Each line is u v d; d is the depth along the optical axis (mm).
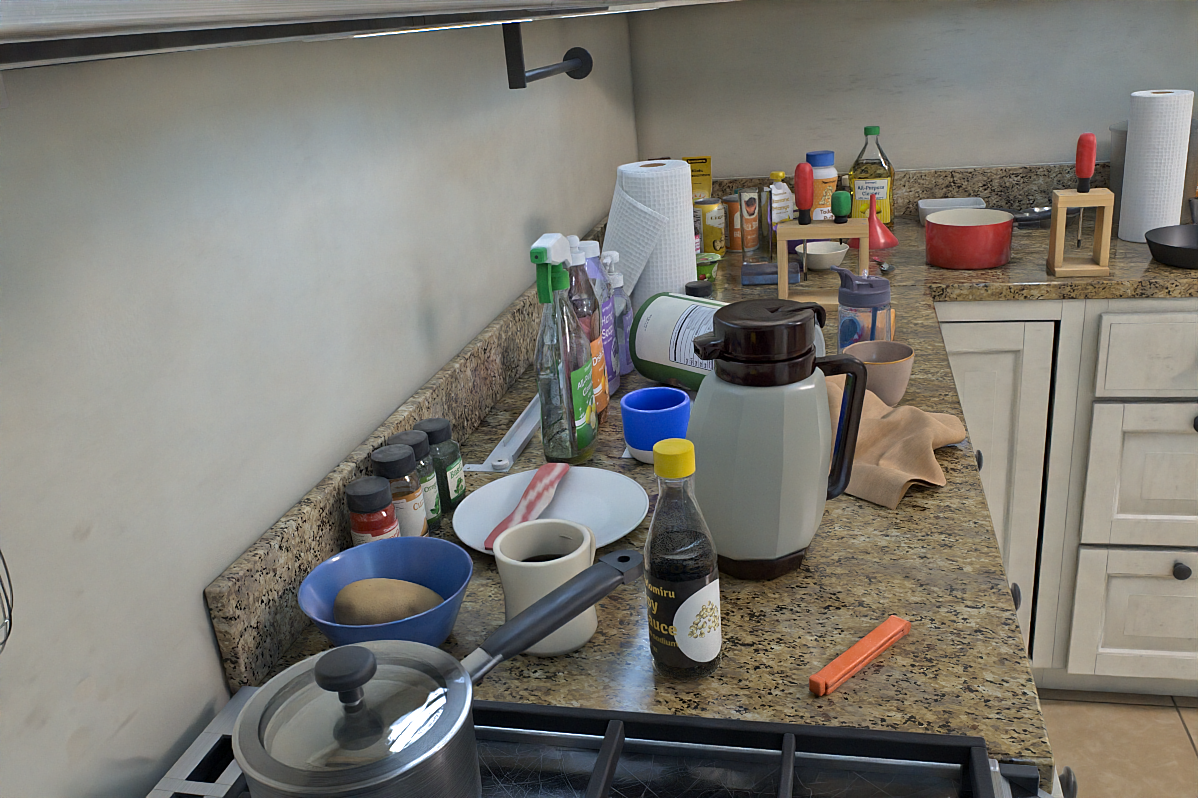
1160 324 1746
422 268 1240
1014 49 2228
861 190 2235
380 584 884
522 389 1497
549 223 1764
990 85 2266
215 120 831
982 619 860
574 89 1921
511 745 772
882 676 801
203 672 818
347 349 1055
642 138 2486
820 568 960
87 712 691
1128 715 2058
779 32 2326
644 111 2461
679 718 723
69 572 675
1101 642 1999
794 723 758
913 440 1112
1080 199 1763
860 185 2231
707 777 722
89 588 693
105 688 708
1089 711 2081
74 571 680
